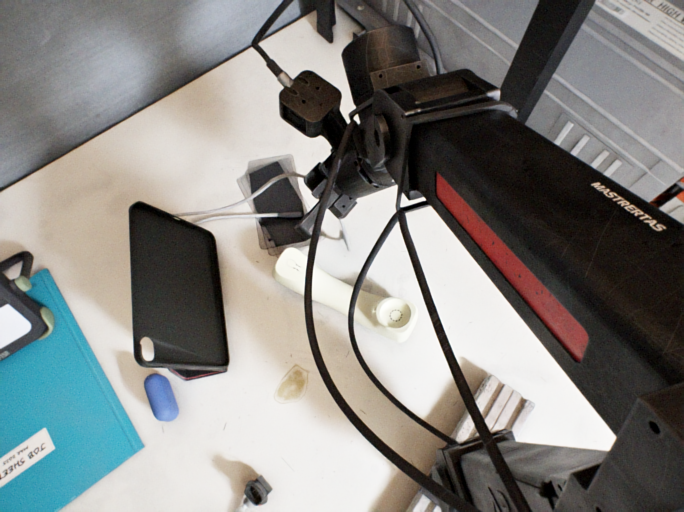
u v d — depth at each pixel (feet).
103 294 1.998
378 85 1.046
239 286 2.003
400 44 1.075
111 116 2.368
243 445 1.746
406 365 1.857
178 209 2.161
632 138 1.727
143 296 1.555
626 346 0.403
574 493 0.466
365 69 1.090
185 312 1.714
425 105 0.805
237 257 2.058
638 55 1.679
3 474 1.699
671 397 0.322
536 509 0.723
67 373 1.845
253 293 1.989
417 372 1.845
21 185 2.228
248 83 2.464
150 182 2.223
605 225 0.500
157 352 1.522
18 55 1.861
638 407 0.329
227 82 2.469
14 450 1.731
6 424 1.771
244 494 1.680
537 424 1.760
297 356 1.878
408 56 1.084
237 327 1.930
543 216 0.529
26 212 2.167
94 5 1.910
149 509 1.665
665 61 1.655
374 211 2.141
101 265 2.053
